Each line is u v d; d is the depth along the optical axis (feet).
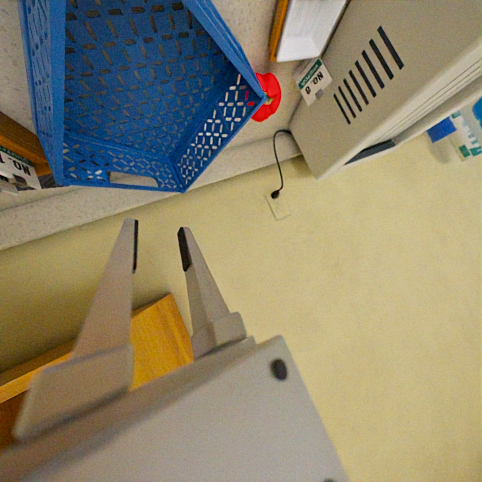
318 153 1.611
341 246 2.053
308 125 1.586
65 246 1.461
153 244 1.612
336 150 1.421
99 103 0.925
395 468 1.713
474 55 0.723
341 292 1.941
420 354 2.014
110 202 1.471
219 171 1.741
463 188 2.743
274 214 1.924
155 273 1.571
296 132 1.768
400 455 1.747
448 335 2.151
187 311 1.570
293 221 1.975
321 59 1.240
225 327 0.217
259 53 1.037
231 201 1.857
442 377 2.021
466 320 2.258
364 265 2.073
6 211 1.305
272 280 1.794
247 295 1.711
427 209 2.481
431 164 2.682
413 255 2.267
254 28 0.907
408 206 2.411
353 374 1.797
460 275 2.383
